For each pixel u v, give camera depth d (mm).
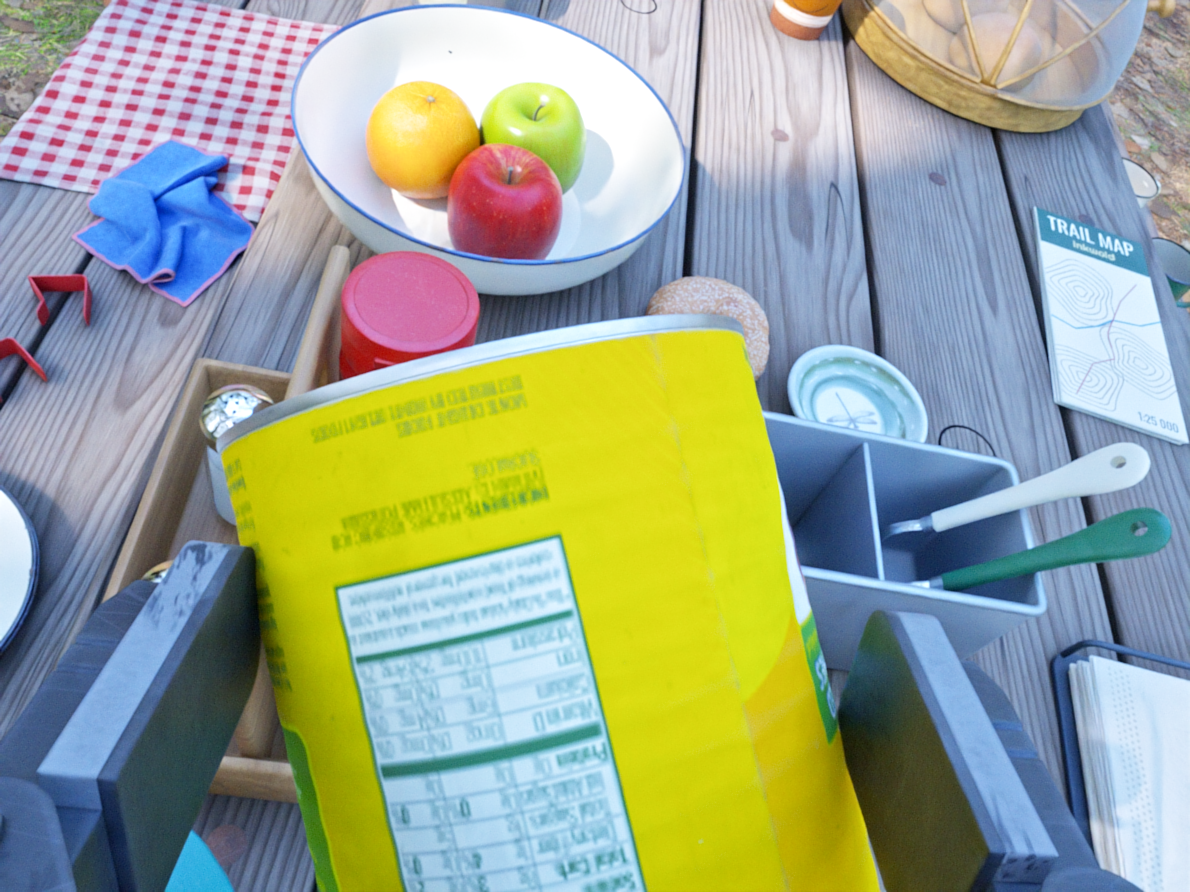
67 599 731
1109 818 469
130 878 82
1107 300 740
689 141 738
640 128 654
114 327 881
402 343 332
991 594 467
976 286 719
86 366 851
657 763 96
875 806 107
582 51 659
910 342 665
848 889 108
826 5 832
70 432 811
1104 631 560
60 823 76
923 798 96
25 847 69
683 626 100
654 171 640
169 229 942
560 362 98
